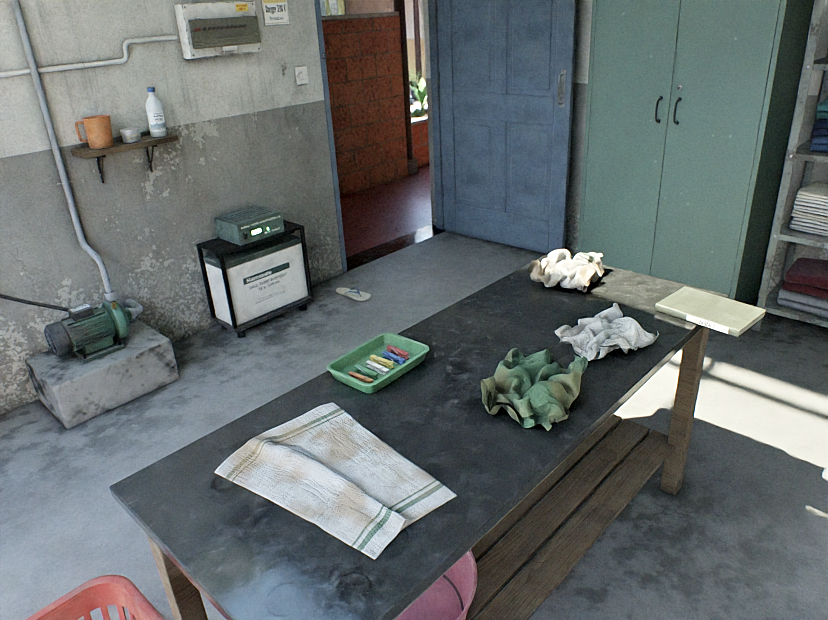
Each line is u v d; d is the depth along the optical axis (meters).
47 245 2.765
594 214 3.513
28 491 2.324
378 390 1.484
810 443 2.344
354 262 4.299
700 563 1.876
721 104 2.856
